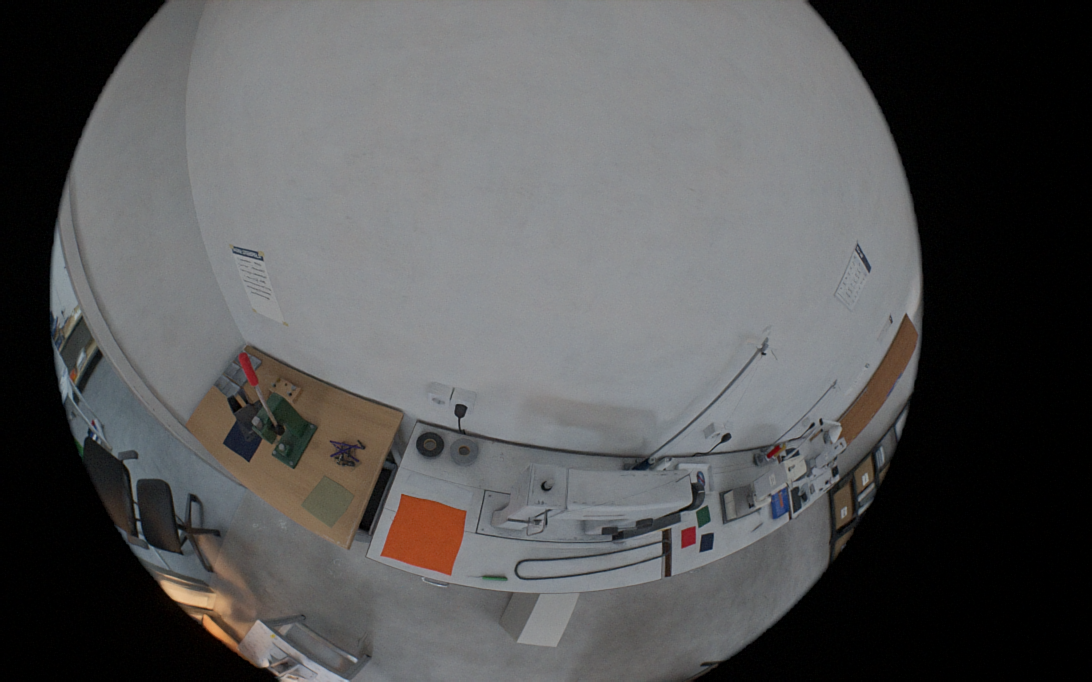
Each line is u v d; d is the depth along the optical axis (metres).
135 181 0.249
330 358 0.854
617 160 0.373
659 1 0.178
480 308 0.596
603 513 0.403
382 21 0.278
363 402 0.920
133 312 0.343
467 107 0.369
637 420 0.751
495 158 0.413
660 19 0.203
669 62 0.249
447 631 0.583
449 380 0.771
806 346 0.451
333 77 0.347
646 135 0.336
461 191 0.456
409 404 0.909
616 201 0.413
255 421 0.526
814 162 0.210
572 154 0.385
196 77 0.278
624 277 0.489
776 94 0.184
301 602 0.485
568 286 0.525
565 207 0.439
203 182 0.517
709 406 0.591
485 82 0.340
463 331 0.646
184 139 0.410
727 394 0.625
